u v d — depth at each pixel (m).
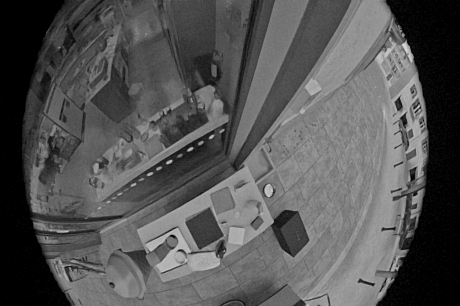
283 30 0.292
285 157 2.036
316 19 0.197
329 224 1.724
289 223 1.407
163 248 0.810
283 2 0.223
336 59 0.578
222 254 0.666
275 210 1.797
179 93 2.249
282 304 0.844
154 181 1.330
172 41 1.601
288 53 0.334
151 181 1.274
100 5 1.884
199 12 1.023
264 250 1.617
